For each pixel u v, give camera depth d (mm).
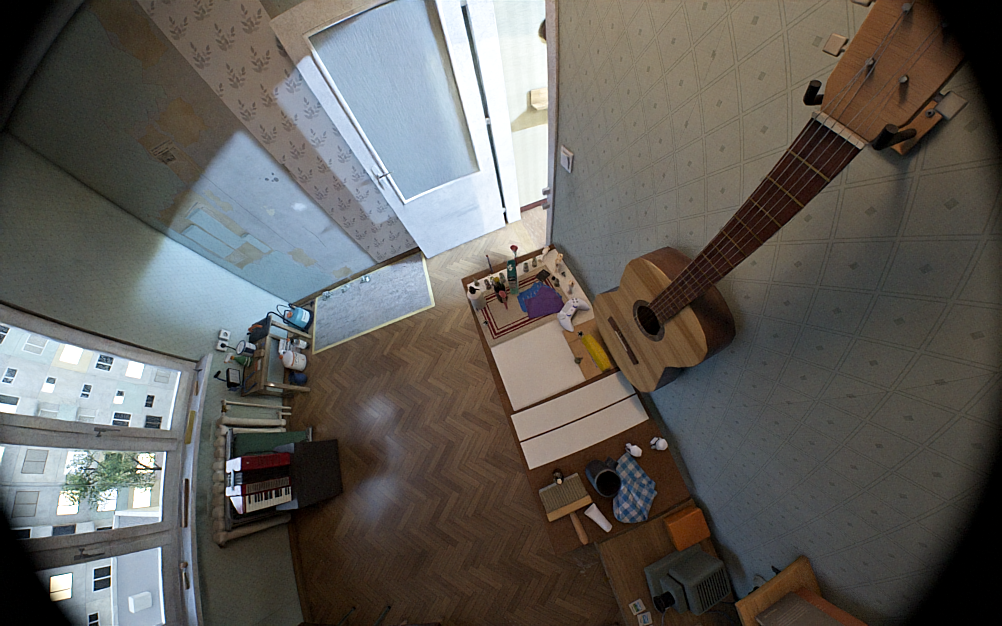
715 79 248
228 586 756
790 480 297
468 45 1036
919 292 106
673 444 755
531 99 1497
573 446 802
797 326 265
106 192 776
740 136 258
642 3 271
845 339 196
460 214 2085
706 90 270
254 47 741
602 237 804
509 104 1504
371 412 1774
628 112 447
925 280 99
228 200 1292
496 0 940
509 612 1001
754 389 373
